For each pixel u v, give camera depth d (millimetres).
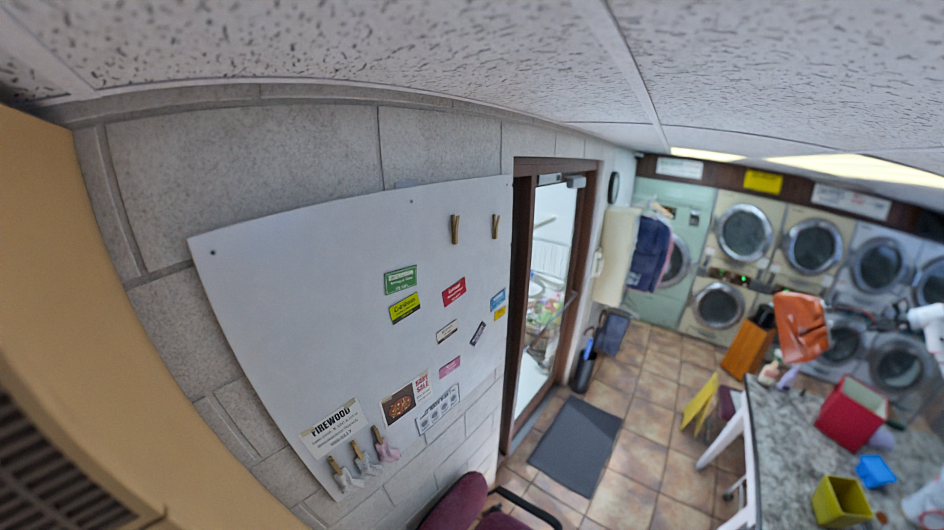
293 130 342
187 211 259
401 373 642
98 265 162
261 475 400
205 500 183
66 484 63
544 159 1065
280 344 393
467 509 1003
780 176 1855
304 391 443
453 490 990
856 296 1657
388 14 186
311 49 229
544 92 495
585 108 636
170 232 247
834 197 1514
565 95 509
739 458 1482
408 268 577
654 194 2597
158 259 241
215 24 133
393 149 489
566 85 430
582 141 1251
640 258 2228
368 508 678
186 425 239
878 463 466
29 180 74
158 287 245
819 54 117
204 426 295
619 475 1625
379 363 579
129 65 128
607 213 1929
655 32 192
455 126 593
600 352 2947
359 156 440
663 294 3143
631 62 270
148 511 103
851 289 1542
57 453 62
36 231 80
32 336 64
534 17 199
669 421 1975
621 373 2608
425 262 616
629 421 2056
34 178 79
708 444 1678
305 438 458
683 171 2553
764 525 564
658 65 273
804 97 210
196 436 251
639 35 207
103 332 143
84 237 144
